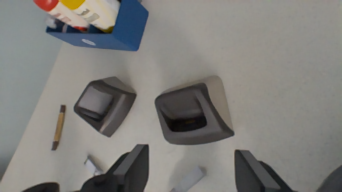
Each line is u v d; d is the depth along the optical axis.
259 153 0.228
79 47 0.498
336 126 0.202
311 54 0.227
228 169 0.240
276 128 0.225
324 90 0.213
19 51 0.813
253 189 0.077
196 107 0.247
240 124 0.245
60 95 0.486
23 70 0.836
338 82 0.209
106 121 0.338
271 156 0.221
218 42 0.291
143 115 0.333
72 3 0.290
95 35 0.352
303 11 0.243
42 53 0.875
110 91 0.333
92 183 0.069
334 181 0.166
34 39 0.843
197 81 0.252
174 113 0.264
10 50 0.792
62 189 0.391
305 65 0.227
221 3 0.306
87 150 0.384
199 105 0.239
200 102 0.226
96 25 0.338
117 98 0.334
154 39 0.365
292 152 0.213
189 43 0.319
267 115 0.233
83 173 0.373
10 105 0.830
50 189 0.067
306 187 0.202
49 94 0.514
